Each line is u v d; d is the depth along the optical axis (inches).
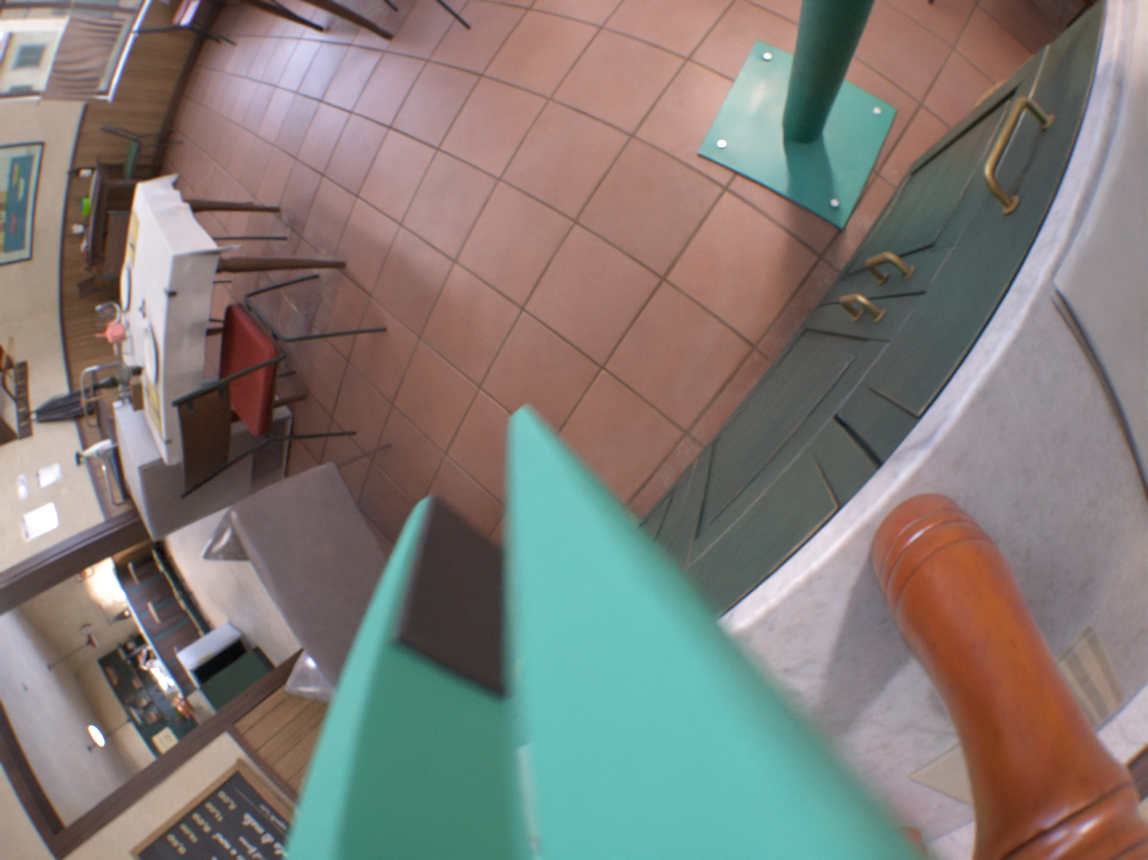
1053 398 4.86
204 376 85.70
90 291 70.98
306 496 44.72
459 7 37.63
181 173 74.12
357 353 59.24
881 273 17.55
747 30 28.78
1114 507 4.25
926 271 12.58
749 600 9.47
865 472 9.73
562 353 47.37
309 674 43.01
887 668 7.71
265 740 52.54
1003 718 2.24
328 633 39.69
